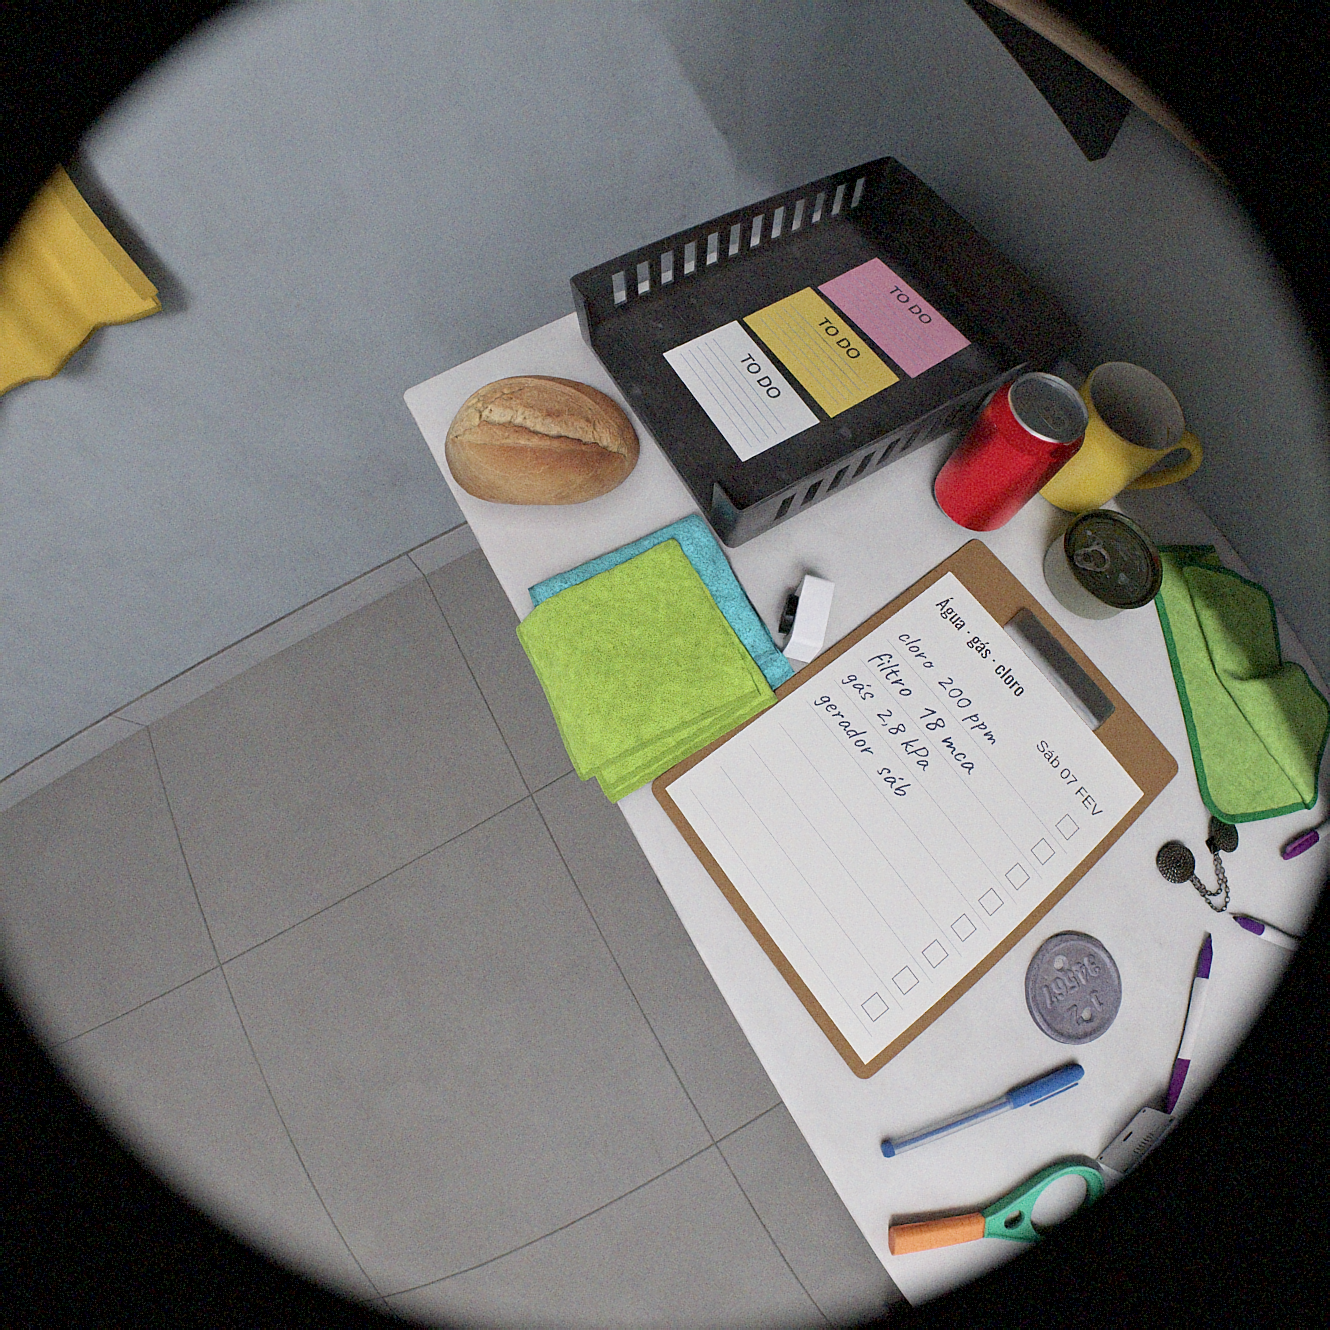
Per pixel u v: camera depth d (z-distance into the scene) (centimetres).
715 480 50.7
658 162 78.9
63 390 61.9
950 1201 33.7
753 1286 88.1
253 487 89.8
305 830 115.6
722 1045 102.1
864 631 46.2
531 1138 97.6
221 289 63.8
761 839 41.5
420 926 109.6
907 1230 32.4
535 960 107.4
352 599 126.0
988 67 46.2
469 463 45.6
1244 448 43.8
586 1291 88.5
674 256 53.9
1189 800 41.5
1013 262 55.4
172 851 114.4
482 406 45.6
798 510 48.7
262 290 66.6
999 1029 37.2
